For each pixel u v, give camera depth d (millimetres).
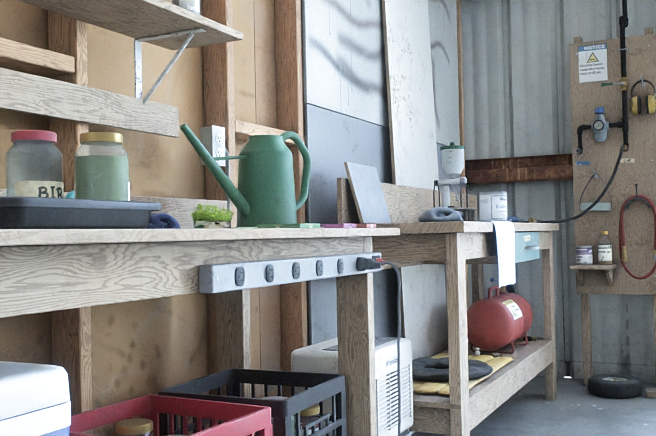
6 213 952
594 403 3817
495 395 2878
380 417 2191
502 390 2974
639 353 4299
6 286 973
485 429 3359
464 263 2567
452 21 4350
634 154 4129
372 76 3288
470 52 4740
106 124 1816
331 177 2906
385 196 3014
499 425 3423
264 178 1977
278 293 2730
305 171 2158
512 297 3696
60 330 1776
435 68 4053
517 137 4605
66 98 1706
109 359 1961
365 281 1990
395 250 2622
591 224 4219
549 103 4528
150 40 1963
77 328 1754
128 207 1114
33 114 1764
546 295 3916
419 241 2585
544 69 4543
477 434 3279
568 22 4489
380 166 3341
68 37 1777
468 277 4725
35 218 980
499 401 2928
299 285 2704
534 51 4569
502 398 2970
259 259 1517
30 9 1765
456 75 4388
